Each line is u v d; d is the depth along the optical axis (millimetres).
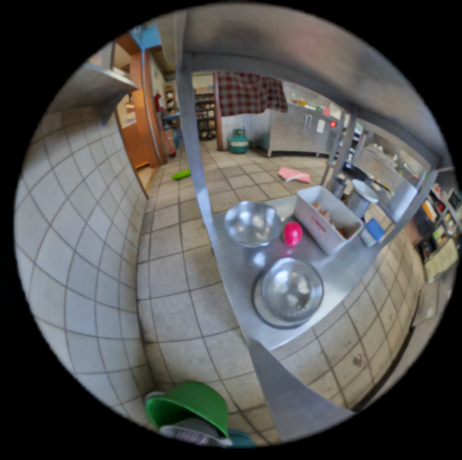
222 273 383
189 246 756
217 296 566
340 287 321
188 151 296
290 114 1198
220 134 1731
